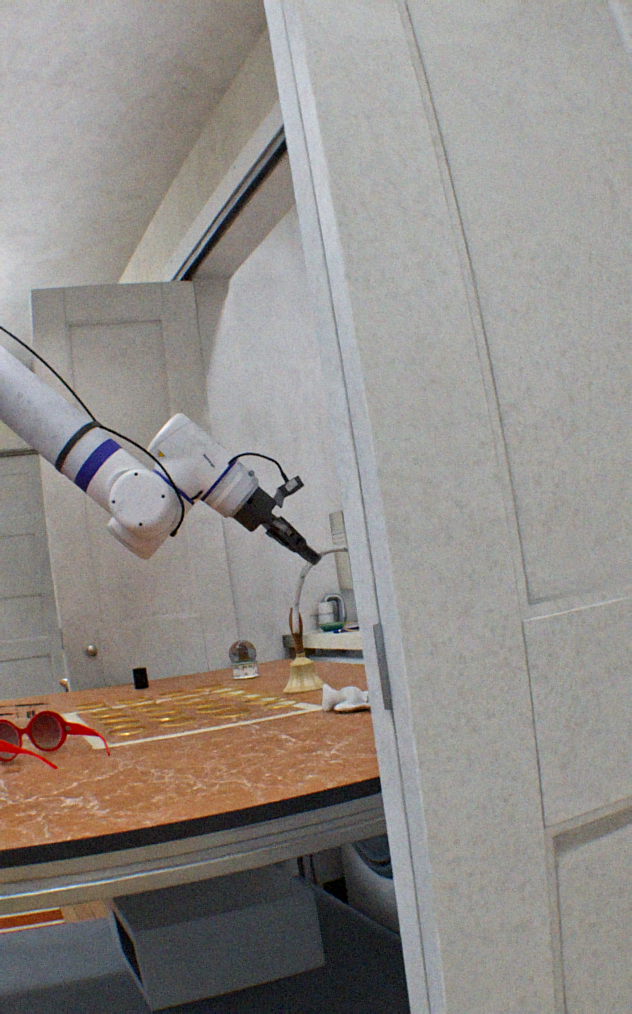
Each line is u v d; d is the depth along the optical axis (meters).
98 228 2.945
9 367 1.353
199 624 2.338
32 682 4.611
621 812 0.608
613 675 0.609
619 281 0.681
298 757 0.950
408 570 0.561
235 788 0.828
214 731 1.216
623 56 0.742
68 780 0.943
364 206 0.591
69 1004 1.477
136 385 2.382
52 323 2.310
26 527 4.723
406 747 0.557
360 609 0.601
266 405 2.651
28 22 1.690
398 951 1.616
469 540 0.580
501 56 0.680
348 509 0.606
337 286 0.590
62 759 1.092
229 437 2.516
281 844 0.764
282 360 2.696
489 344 0.622
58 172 2.465
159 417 2.392
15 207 2.636
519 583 0.591
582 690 0.597
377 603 0.584
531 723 0.578
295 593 1.552
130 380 2.378
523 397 0.626
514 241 0.646
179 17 1.792
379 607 0.578
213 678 2.031
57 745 1.174
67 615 2.218
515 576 0.590
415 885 0.564
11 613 4.624
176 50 1.933
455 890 0.541
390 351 0.580
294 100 0.625
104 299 2.372
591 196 0.686
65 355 2.312
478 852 0.551
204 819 0.728
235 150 2.146
